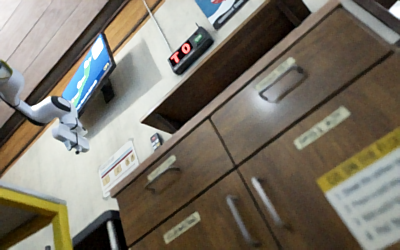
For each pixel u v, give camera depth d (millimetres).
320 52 717
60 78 2571
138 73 1953
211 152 820
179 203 834
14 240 859
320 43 724
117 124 1925
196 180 823
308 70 721
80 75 2049
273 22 1276
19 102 1452
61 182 2109
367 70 647
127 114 1893
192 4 1830
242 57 1362
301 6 1265
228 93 842
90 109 2170
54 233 808
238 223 670
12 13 2122
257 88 792
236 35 1260
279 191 676
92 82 1899
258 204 697
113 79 2108
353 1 1220
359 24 681
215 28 1636
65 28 2311
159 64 1850
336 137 638
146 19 2080
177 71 1680
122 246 1207
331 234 591
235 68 1398
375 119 604
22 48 2316
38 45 2338
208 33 1671
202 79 1379
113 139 1903
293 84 734
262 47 1359
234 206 731
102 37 1935
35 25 2226
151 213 885
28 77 2504
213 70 1361
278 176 688
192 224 788
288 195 662
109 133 1947
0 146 2893
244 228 663
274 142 718
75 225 1870
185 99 1437
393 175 559
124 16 2270
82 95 1961
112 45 2251
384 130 589
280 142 709
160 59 1859
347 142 622
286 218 650
